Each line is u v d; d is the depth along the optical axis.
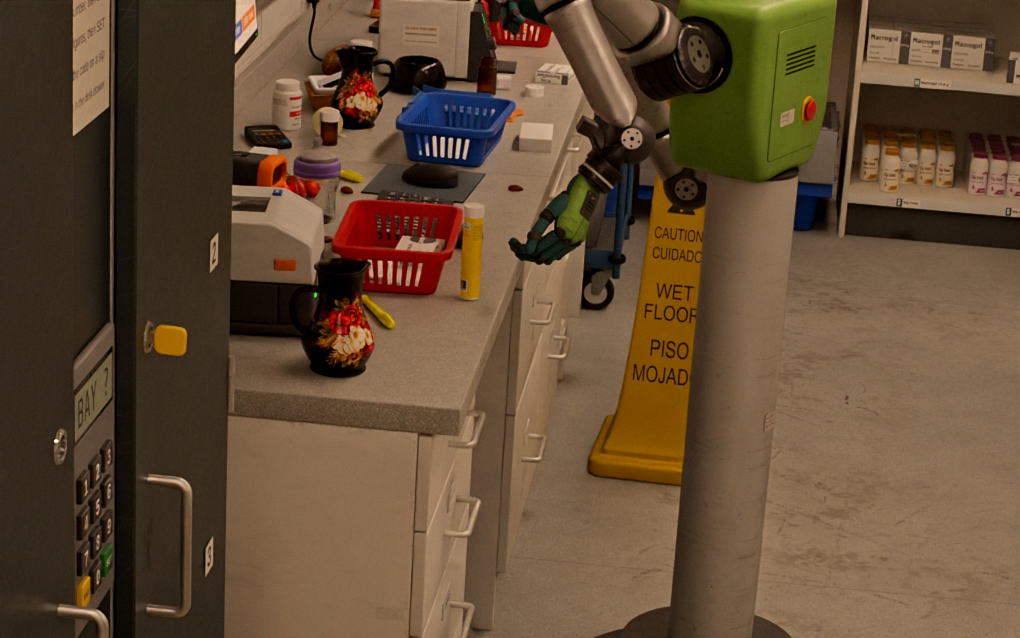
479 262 3.546
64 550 1.822
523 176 4.248
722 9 3.761
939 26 7.309
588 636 4.555
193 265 2.175
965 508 5.257
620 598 4.724
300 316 3.341
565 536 4.999
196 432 2.252
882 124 7.536
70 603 1.853
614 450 5.319
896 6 7.411
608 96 3.467
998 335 6.427
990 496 5.331
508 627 4.574
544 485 5.258
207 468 2.316
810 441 5.599
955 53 7.211
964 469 5.479
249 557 3.231
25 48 1.607
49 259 1.712
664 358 5.272
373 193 4.084
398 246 3.713
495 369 4.385
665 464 5.298
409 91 4.789
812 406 5.825
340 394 3.154
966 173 7.389
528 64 5.126
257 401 3.156
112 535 2.015
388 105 4.703
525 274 4.348
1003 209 7.161
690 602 4.154
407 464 3.159
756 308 3.961
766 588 4.804
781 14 3.768
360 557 3.211
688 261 5.208
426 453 3.153
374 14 5.504
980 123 7.497
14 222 1.619
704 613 4.147
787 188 3.912
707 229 3.967
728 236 3.930
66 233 1.749
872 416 5.780
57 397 1.765
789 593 4.787
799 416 5.754
